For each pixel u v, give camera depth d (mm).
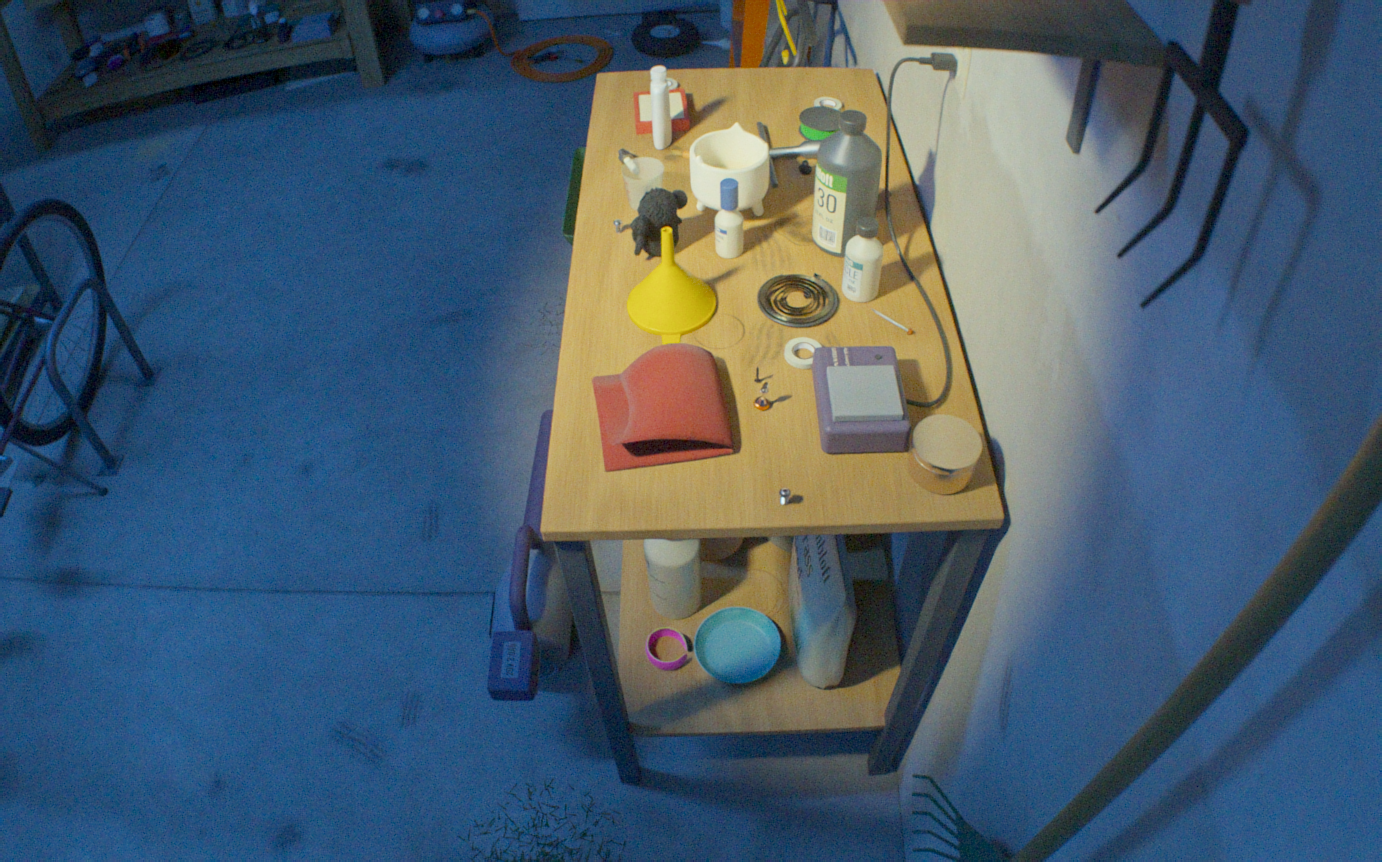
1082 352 794
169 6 3499
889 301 1226
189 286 2661
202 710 1777
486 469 2159
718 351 1177
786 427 1096
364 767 1705
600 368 1166
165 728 1747
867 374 1066
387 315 2511
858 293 1211
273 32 3236
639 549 1746
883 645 1599
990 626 1098
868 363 1094
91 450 2251
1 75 3601
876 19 1618
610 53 3389
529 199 2815
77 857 1542
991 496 1022
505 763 1710
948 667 1303
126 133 3384
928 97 1292
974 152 1089
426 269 2627
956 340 1177
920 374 1141
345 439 2234
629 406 1111
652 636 1615
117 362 2466
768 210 1358
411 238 2725
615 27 3562
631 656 1607
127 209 2990
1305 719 431
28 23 3406
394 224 2776
